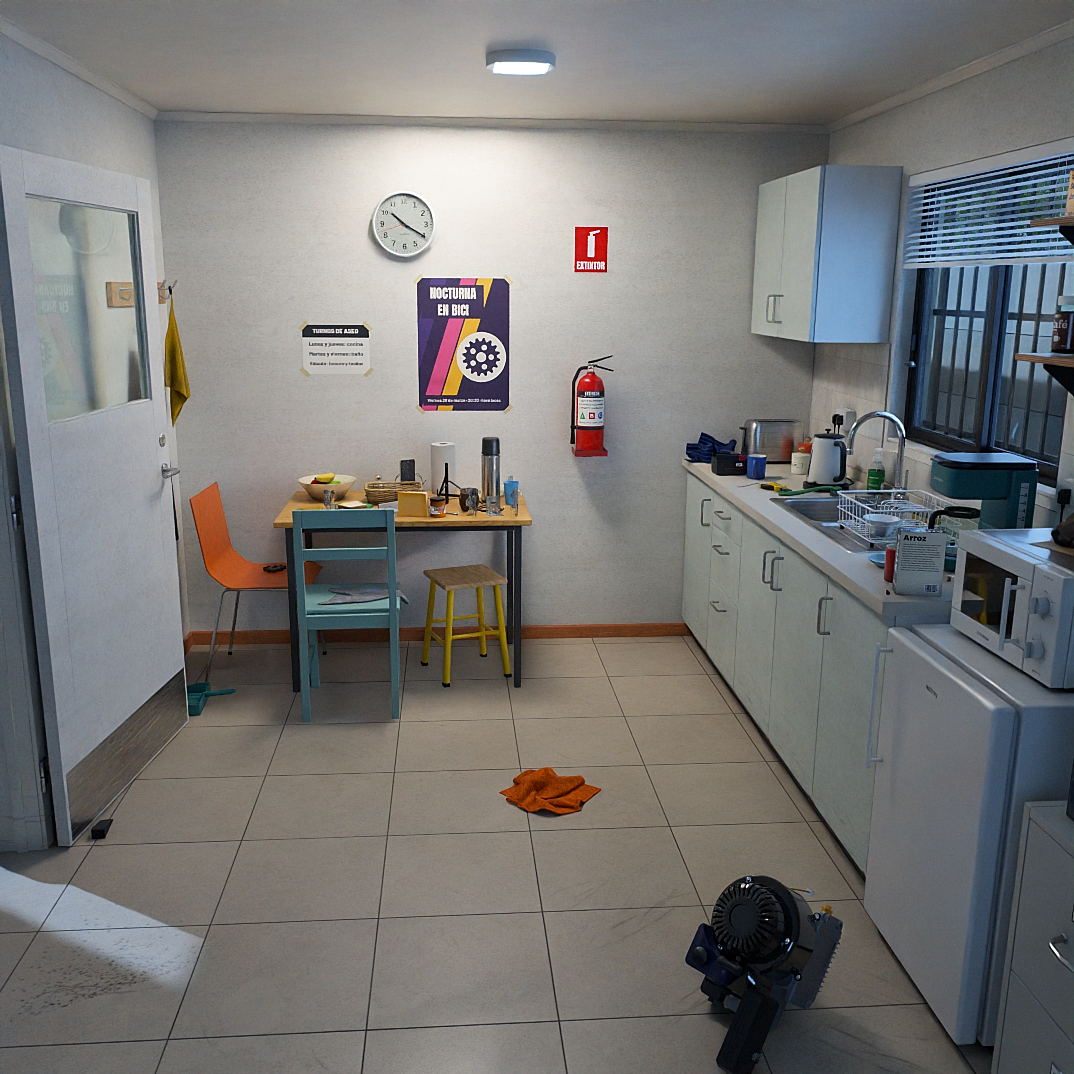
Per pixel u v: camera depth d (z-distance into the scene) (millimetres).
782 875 3127
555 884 3071
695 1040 2438
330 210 4689
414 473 4845
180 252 4680
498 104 4291
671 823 3426
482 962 2713
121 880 3074
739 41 3167
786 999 2411
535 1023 2490
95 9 2856
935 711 2443
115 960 2710
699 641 4859
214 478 4921
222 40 3206
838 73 3624
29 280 2939
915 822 2555
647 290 4881
